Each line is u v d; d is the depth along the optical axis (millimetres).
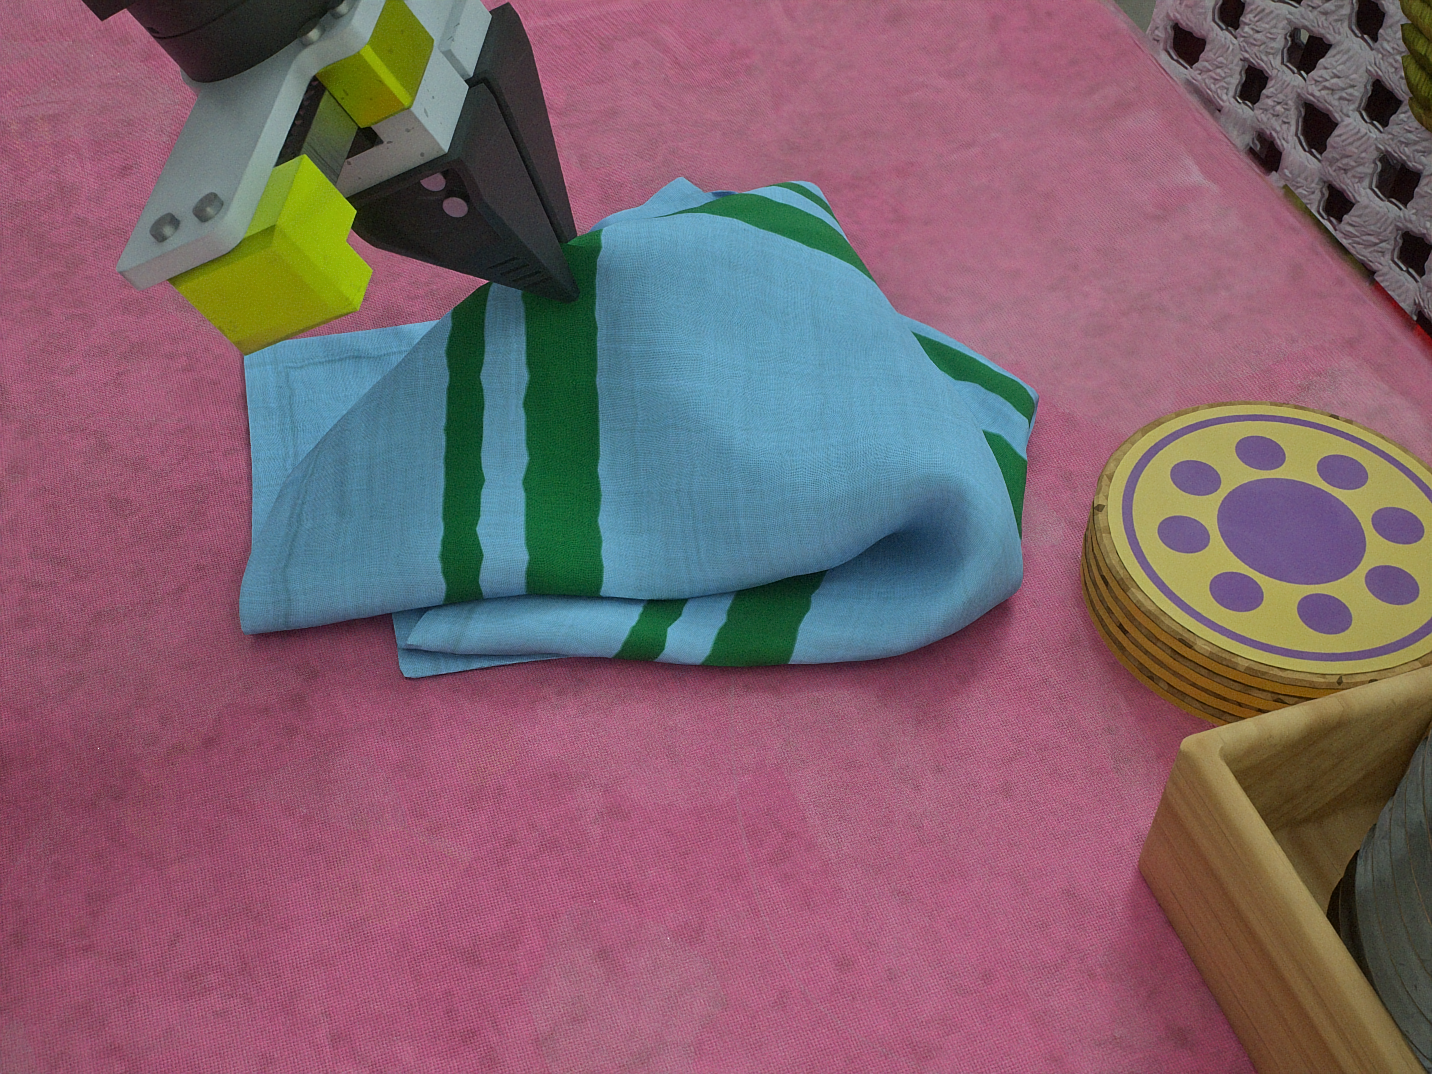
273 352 466
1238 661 373
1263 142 710
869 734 385
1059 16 561
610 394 416
